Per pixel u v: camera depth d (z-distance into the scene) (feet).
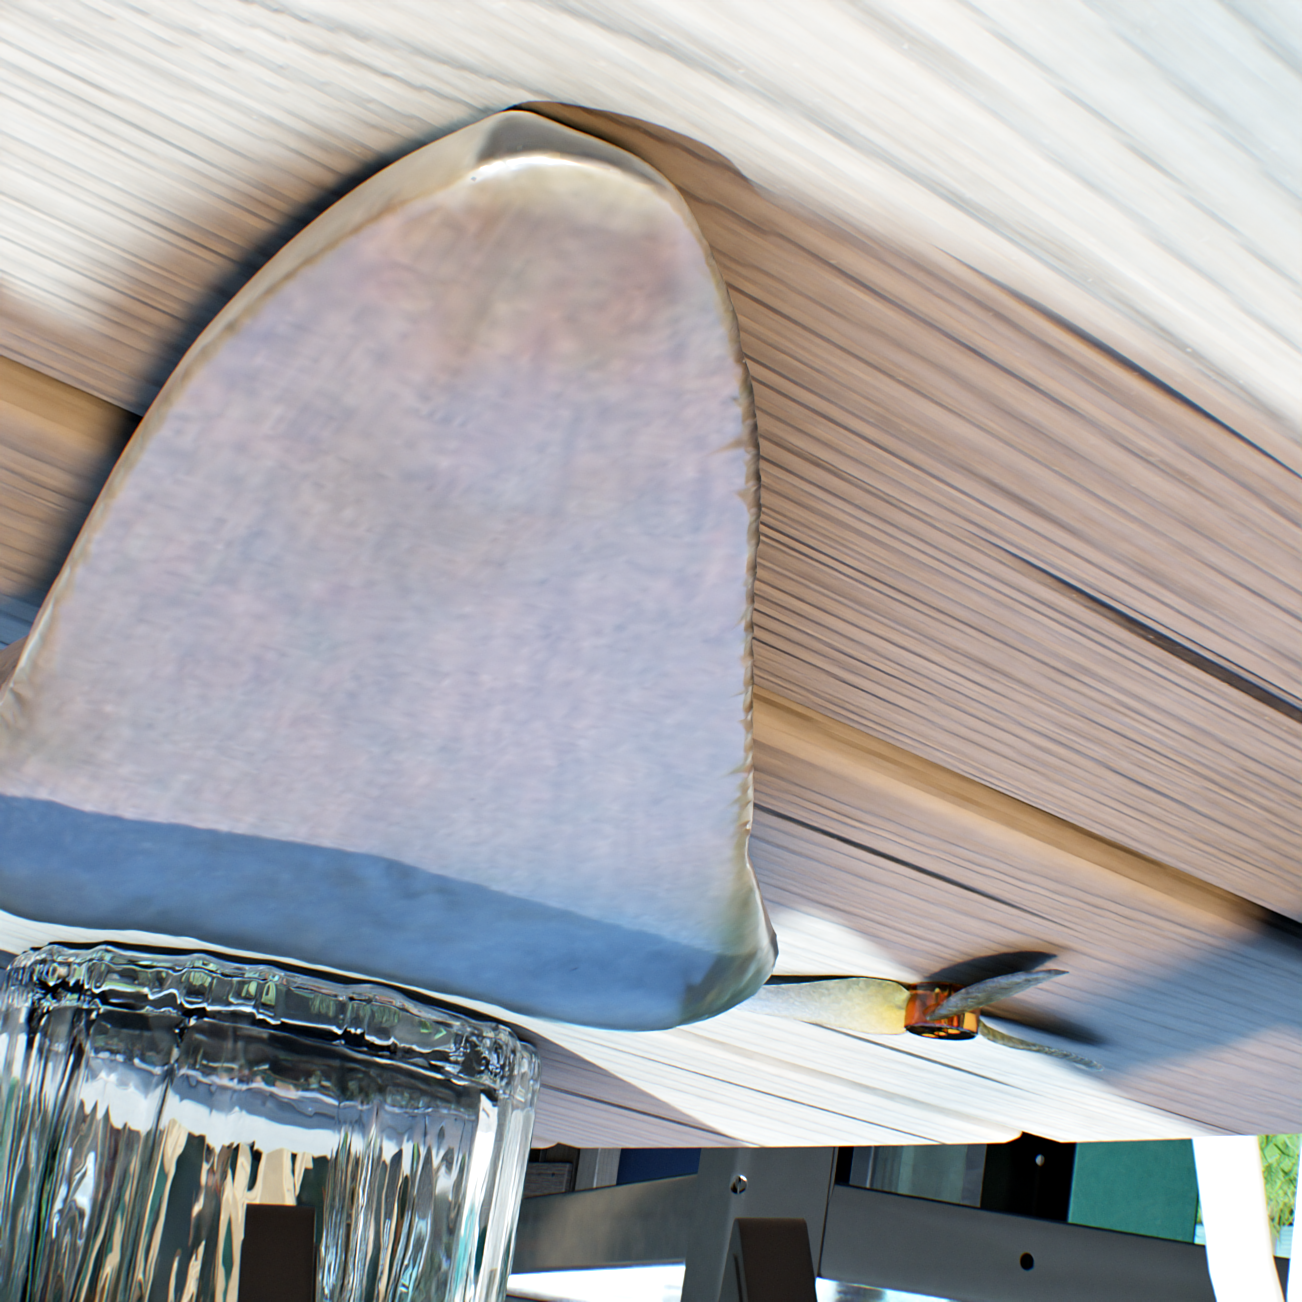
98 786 0.577
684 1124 1.407
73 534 0.619
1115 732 0.651
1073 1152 6.899
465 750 0.555
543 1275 5.185
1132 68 0.362
